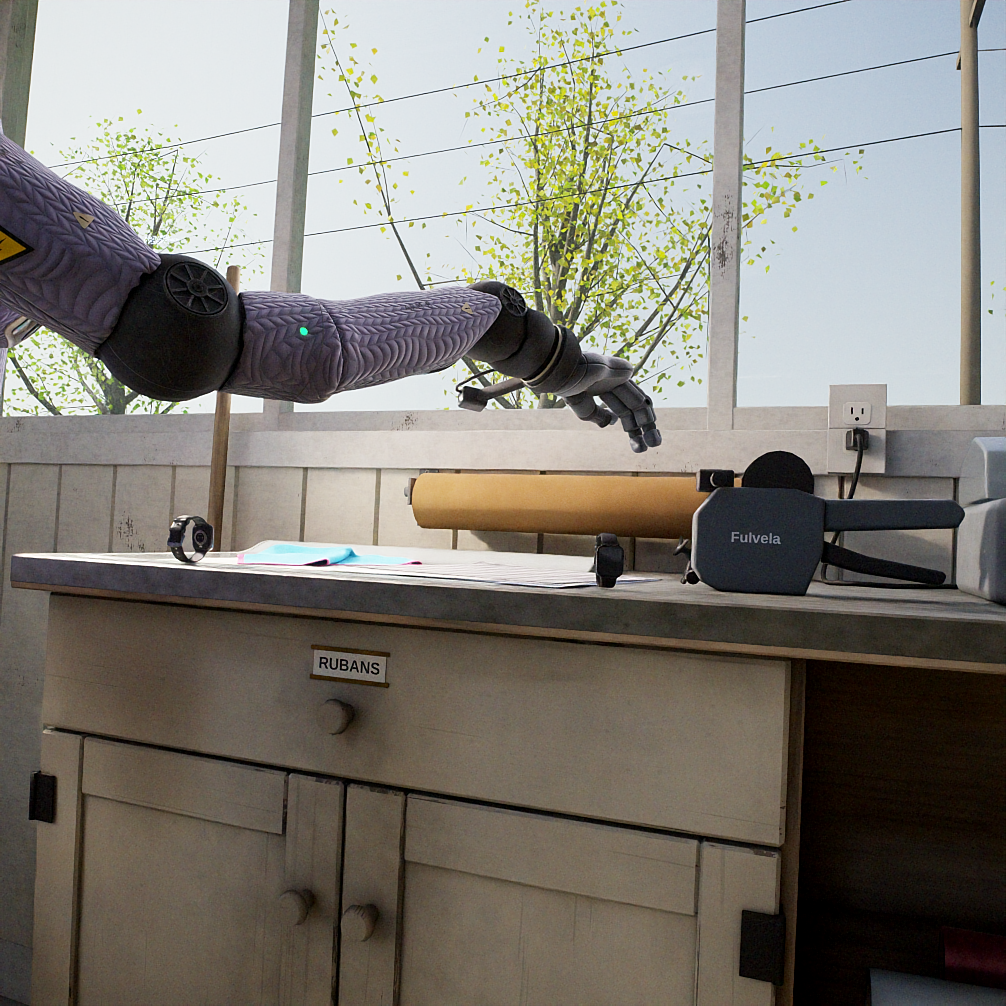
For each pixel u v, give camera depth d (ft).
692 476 3.821
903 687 3.373
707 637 2.002
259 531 4.625
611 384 2.679
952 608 2.123
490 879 2.286
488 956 2.275
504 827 2.258
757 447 3.703
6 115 5.831
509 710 2.270
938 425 3.621
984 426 3.558
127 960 2.704
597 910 2.179
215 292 1.632
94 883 2.769
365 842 2.399
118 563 2.646
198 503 4.782
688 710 2.106
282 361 1.756
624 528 3.573
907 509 2.396
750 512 2.448
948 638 1.821
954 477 3.427
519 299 2.325
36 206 1.475
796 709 2.081
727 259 3.976
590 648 2.202
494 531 4.141
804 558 2.414
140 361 1.583
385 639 2.413
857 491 3.573
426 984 2.334
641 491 3.533
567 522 3.646
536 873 2.220
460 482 3.840
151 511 4.899
